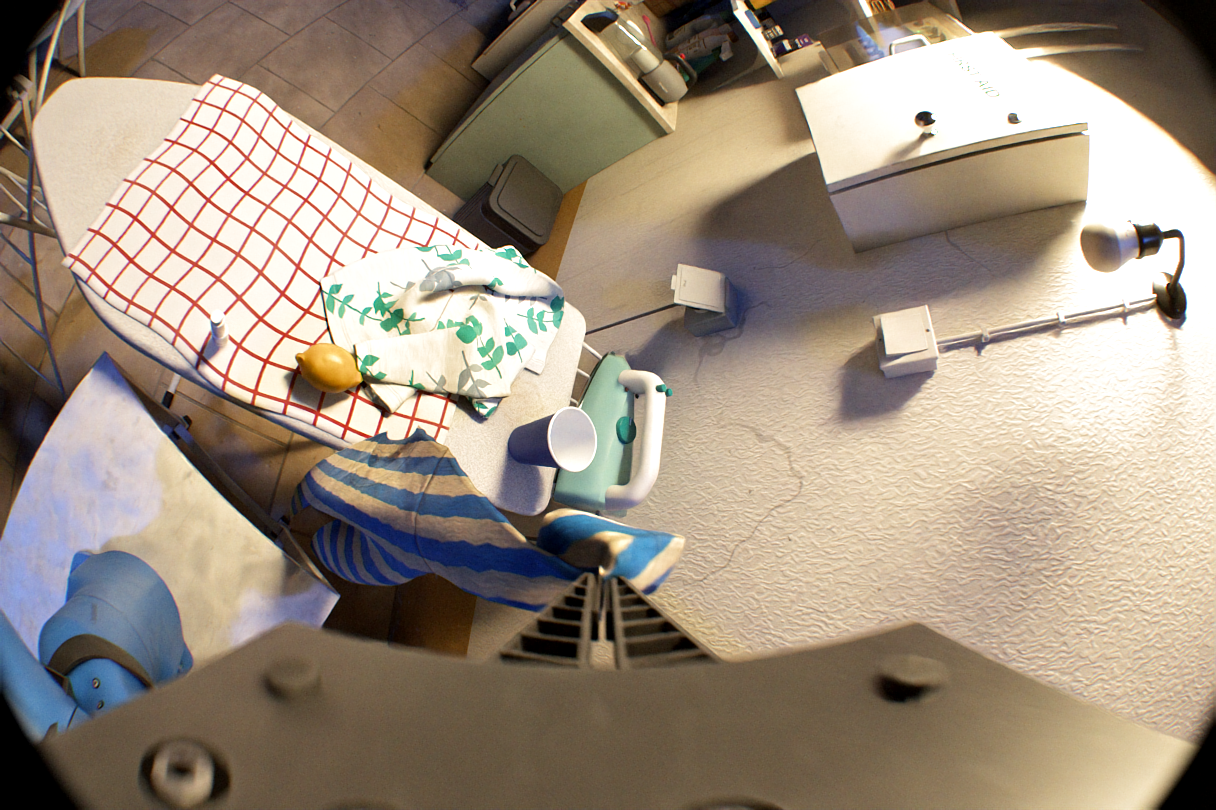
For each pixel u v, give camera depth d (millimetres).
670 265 889
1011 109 307
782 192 753
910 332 451
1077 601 219
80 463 180
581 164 1339
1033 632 246
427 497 218
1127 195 245
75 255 147
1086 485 259
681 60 972
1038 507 299
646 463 577
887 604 383
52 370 371
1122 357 251
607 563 130
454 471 219
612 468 615
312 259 382
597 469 600
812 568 465
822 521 482
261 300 334
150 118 194
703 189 927
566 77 1028
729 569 538
